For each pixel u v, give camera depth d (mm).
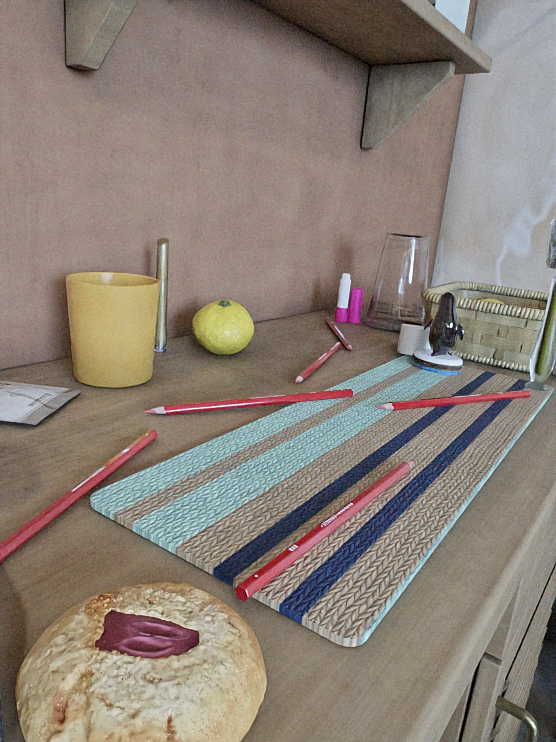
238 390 498
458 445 409
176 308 662
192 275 671
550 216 1146
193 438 391
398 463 370
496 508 333
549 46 1093
